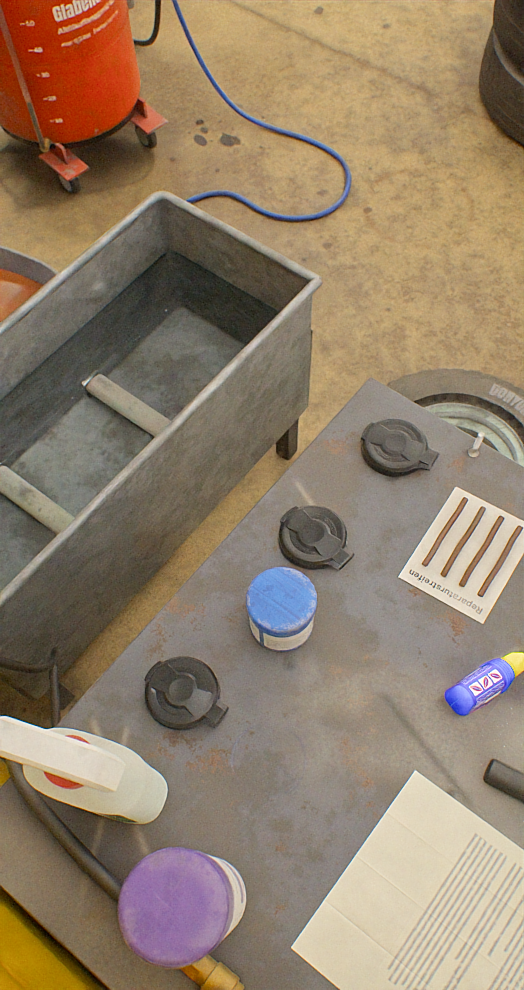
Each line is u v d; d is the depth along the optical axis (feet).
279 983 2.157
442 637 2.561
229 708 2.478
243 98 7.902
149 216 4.804
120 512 4.154
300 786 2.374
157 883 1.554
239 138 7.658
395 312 6.713
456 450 2.857
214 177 7.441
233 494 6.004
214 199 7.320
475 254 6.968
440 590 2.625
